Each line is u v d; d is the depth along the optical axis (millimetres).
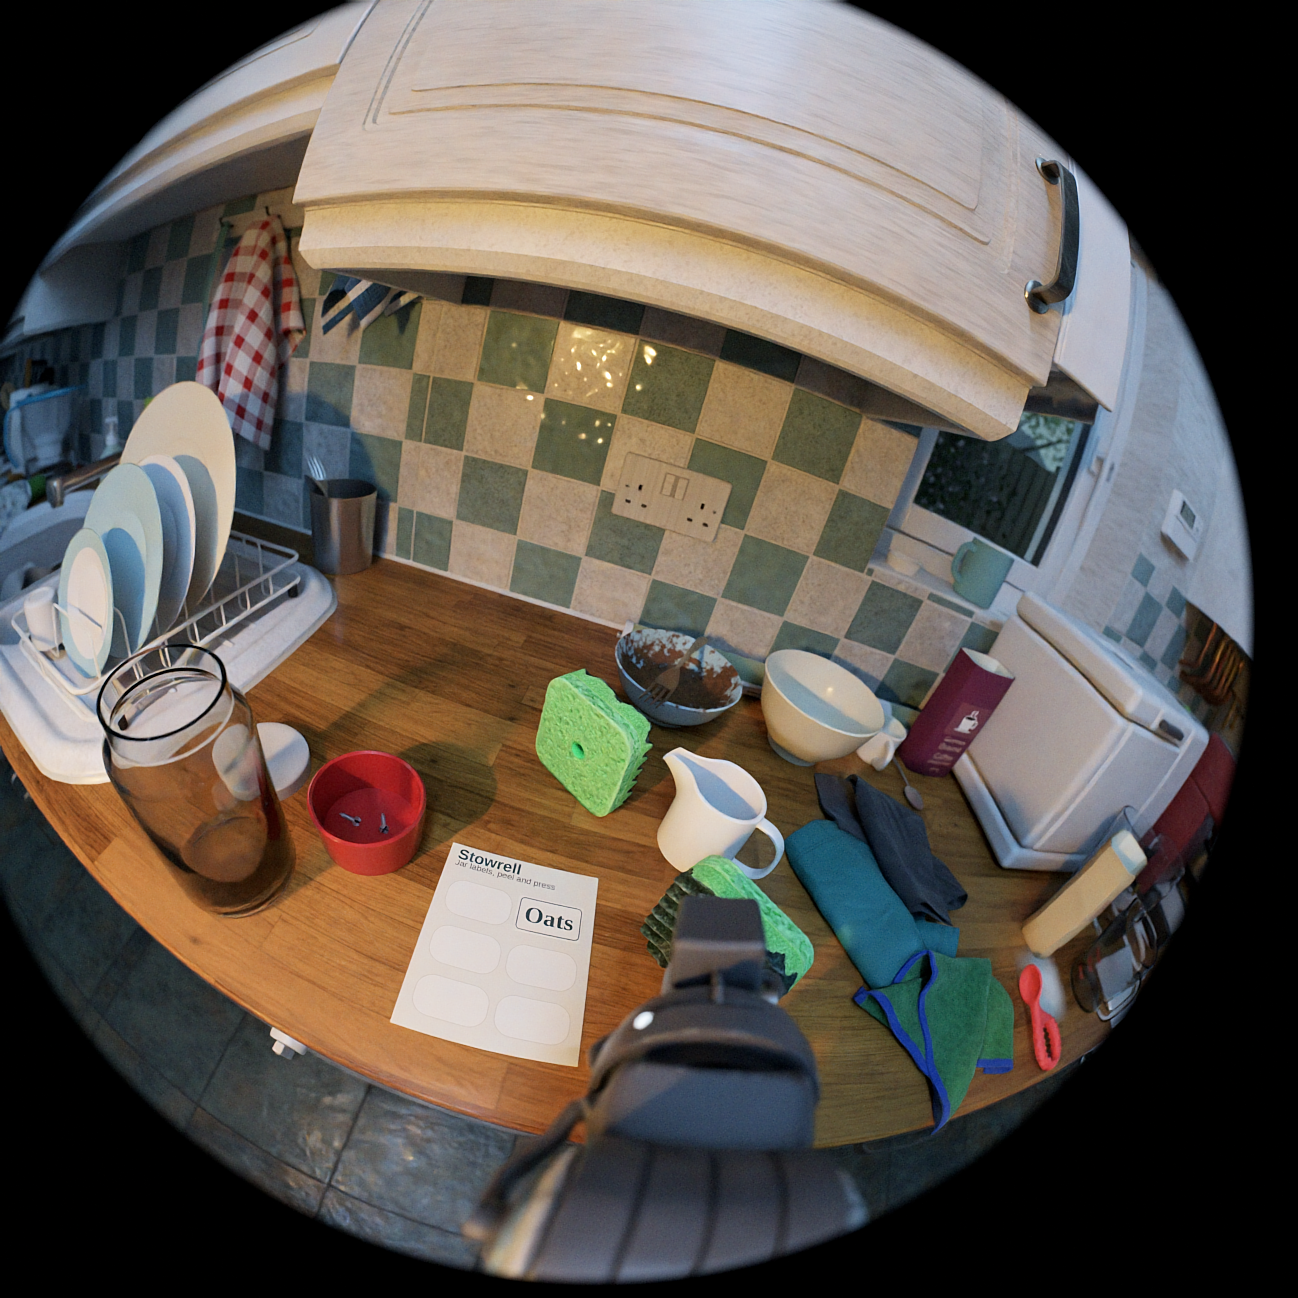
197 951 190
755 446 558
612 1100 79
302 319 557
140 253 504
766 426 544
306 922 244
